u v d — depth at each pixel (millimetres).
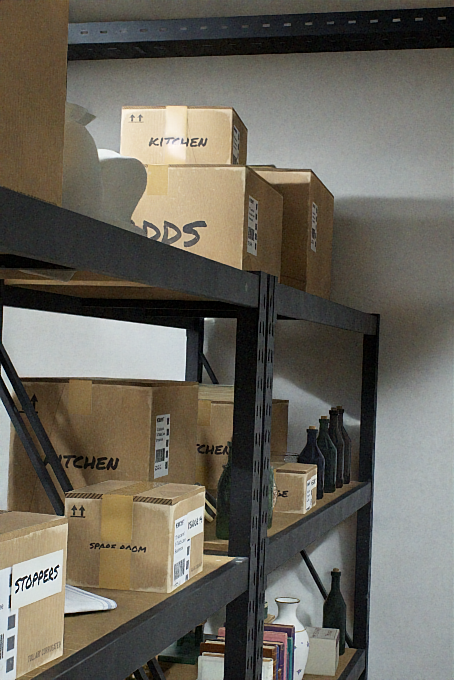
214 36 2762
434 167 3639
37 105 1474
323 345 3715
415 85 3661
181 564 1815
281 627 2732
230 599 1973
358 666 3419
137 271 1475
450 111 3631
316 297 2624
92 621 1543
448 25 2622
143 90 3893
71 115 1875
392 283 3663
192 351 3715
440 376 3618
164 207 2617
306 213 3078
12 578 1241
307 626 3705
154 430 2348
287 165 3760
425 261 3639
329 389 3706
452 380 3608
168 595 1731
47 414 2375
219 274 1843
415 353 3639
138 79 3899
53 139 1521
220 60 3827
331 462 3698
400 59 3675
